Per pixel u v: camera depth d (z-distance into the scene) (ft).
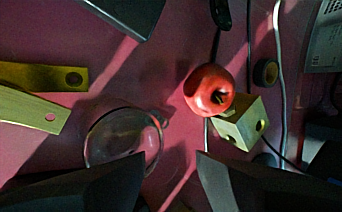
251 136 0.891
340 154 1.159
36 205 0.180
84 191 0.183
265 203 0.178
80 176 0.223
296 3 1.158
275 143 1.364
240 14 0.939
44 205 0.180
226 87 0.681
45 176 0.571
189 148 0.921
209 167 0.330
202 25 0.827
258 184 0.189
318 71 1.320
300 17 1.213
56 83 0.550
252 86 1.098
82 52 0.597
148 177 0.822
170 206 0.923
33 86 0.523
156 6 0.621
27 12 0.517
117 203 0.265
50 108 0.515
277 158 1.420
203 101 0.674
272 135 1.321
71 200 0.180
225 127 0.898
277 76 1.107
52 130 0.528
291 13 1.158
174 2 0.735
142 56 0.705
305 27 1.266
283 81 1.232
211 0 0.731
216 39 0.868
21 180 0.544
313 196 0.175
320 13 1.280
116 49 0.651
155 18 0.627
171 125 0.837
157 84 0.761
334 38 1.247
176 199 0.937
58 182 0.202
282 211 0.179
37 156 0.585
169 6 0.727
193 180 0.977
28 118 0.494
